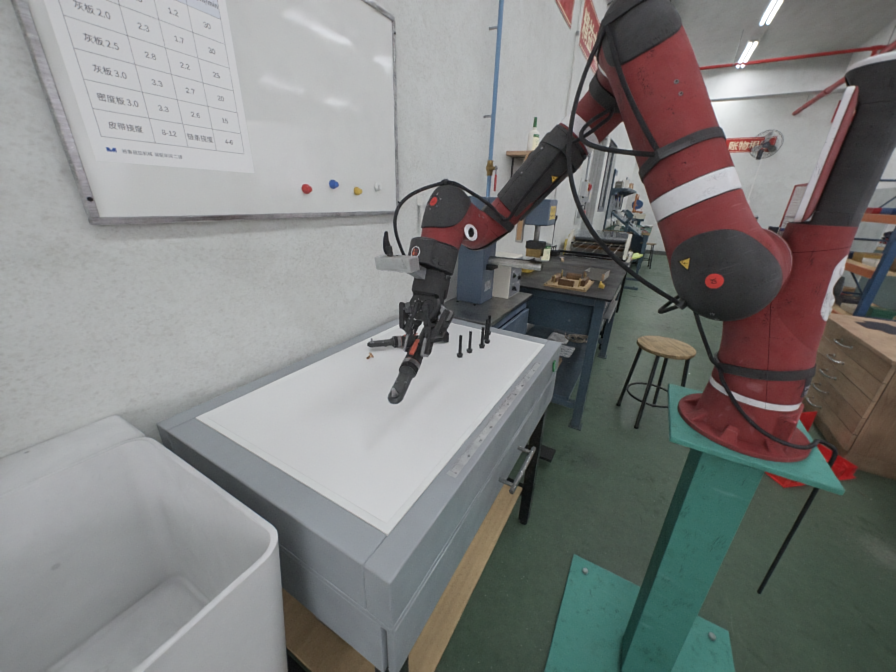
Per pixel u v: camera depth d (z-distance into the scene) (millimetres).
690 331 3701
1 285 512
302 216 889
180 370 738
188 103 642
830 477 577
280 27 754
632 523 1463
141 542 625
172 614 621
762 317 603
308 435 674
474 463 622
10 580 495
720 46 5641
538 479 1668
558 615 1120
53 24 494
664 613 864
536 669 1000
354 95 956
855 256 2757
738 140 7719
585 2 2557
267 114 767
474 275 1561
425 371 934
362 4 918
